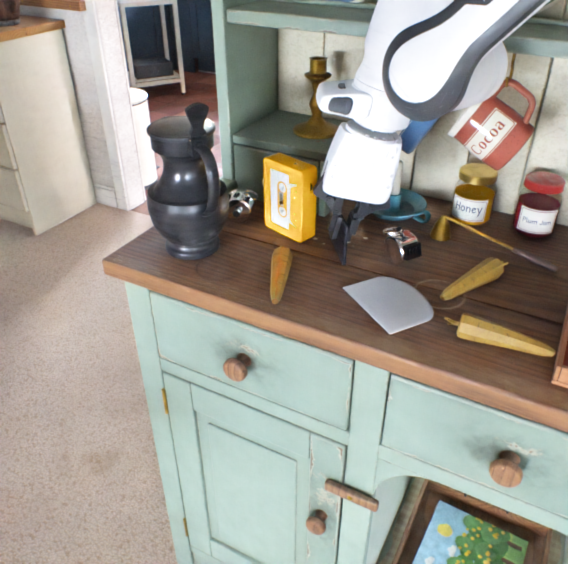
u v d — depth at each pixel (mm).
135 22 4787
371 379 787
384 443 836
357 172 807
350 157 794
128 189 2919
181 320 919
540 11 824
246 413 961
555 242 958
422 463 822
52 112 2636
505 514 1356
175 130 809
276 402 908
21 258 2573
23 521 1491
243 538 1186
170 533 1465
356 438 861
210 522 1231
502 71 679
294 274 873
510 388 672
